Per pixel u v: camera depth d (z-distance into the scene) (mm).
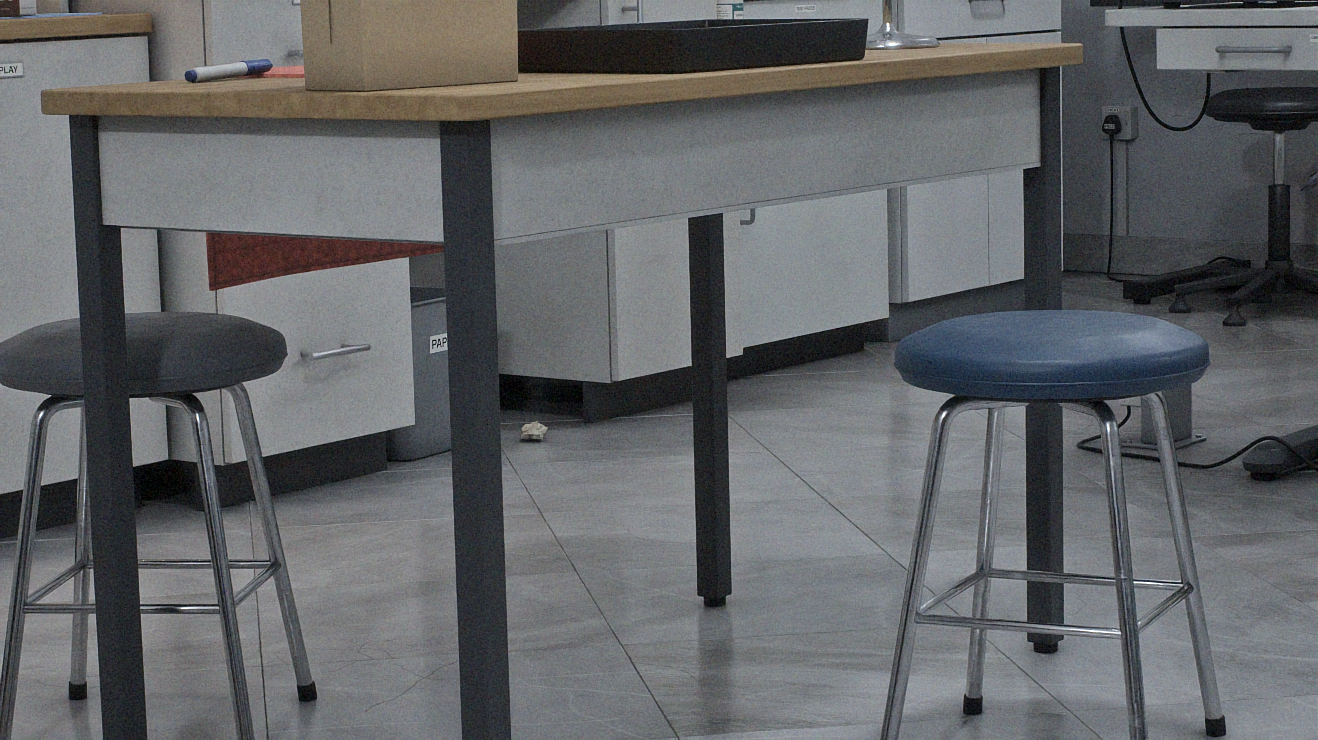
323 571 4220
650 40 2960
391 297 4920
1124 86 7647
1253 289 6661
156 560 3459
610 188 2864
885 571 4117
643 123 2899
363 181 2775
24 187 4427
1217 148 7506
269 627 3872
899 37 3499
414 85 2780
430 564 4249
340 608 3974
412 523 4561
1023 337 2990
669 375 5669
